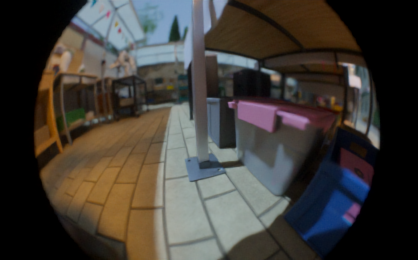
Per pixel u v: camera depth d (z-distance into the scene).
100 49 0.951
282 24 0.278
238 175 0.293
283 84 1.486
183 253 0.089
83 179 0.174
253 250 0.083
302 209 0.088
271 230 0.113
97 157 0.337
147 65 3.919
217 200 0.215
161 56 3.567
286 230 0.098
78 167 0.214
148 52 3.018
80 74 0.426
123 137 0.609
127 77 1.080
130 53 2.613
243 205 0.192
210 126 0.538
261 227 0.127
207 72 1.339
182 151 0.446
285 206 0.156
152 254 0.072
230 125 0.440
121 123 1.067
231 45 0.737
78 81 0.435
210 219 0.169
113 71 1.781
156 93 4.520
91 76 0.651
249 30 0.455
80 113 0.587
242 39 0.601
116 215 0.126
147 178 0.277
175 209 0.187
